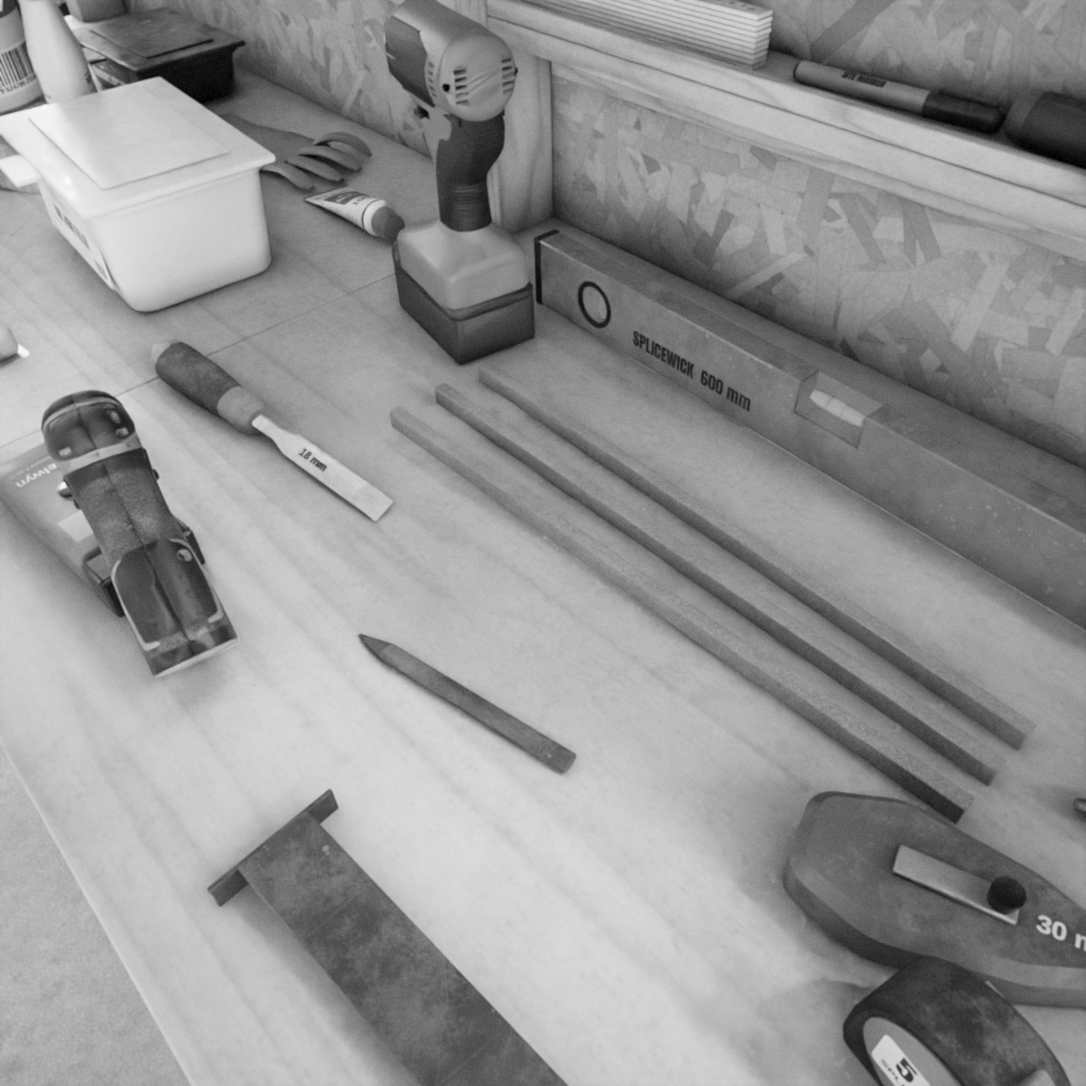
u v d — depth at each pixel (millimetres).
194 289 810
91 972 1228
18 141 809
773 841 442
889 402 681
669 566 572
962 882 389
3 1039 1173
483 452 655
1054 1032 380
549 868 436
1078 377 597
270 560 586
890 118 518
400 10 618
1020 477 531
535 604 553
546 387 708
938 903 387
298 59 1128
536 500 596
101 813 464
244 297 817
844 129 543
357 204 881
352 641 537
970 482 536
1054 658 513
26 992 1212
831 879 396
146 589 479
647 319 692
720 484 624
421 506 617
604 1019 389
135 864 444
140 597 479
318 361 743
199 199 763
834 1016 387
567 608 550
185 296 809
